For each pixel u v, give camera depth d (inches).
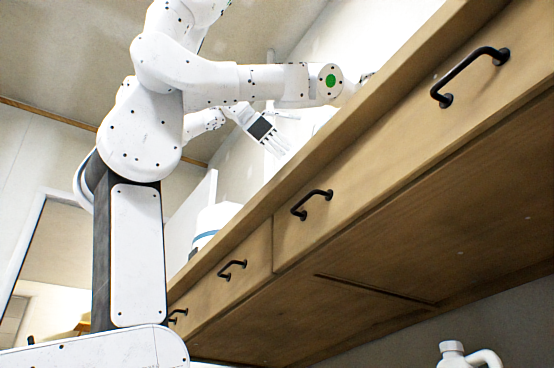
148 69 36.59
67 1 111.25
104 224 35.32
